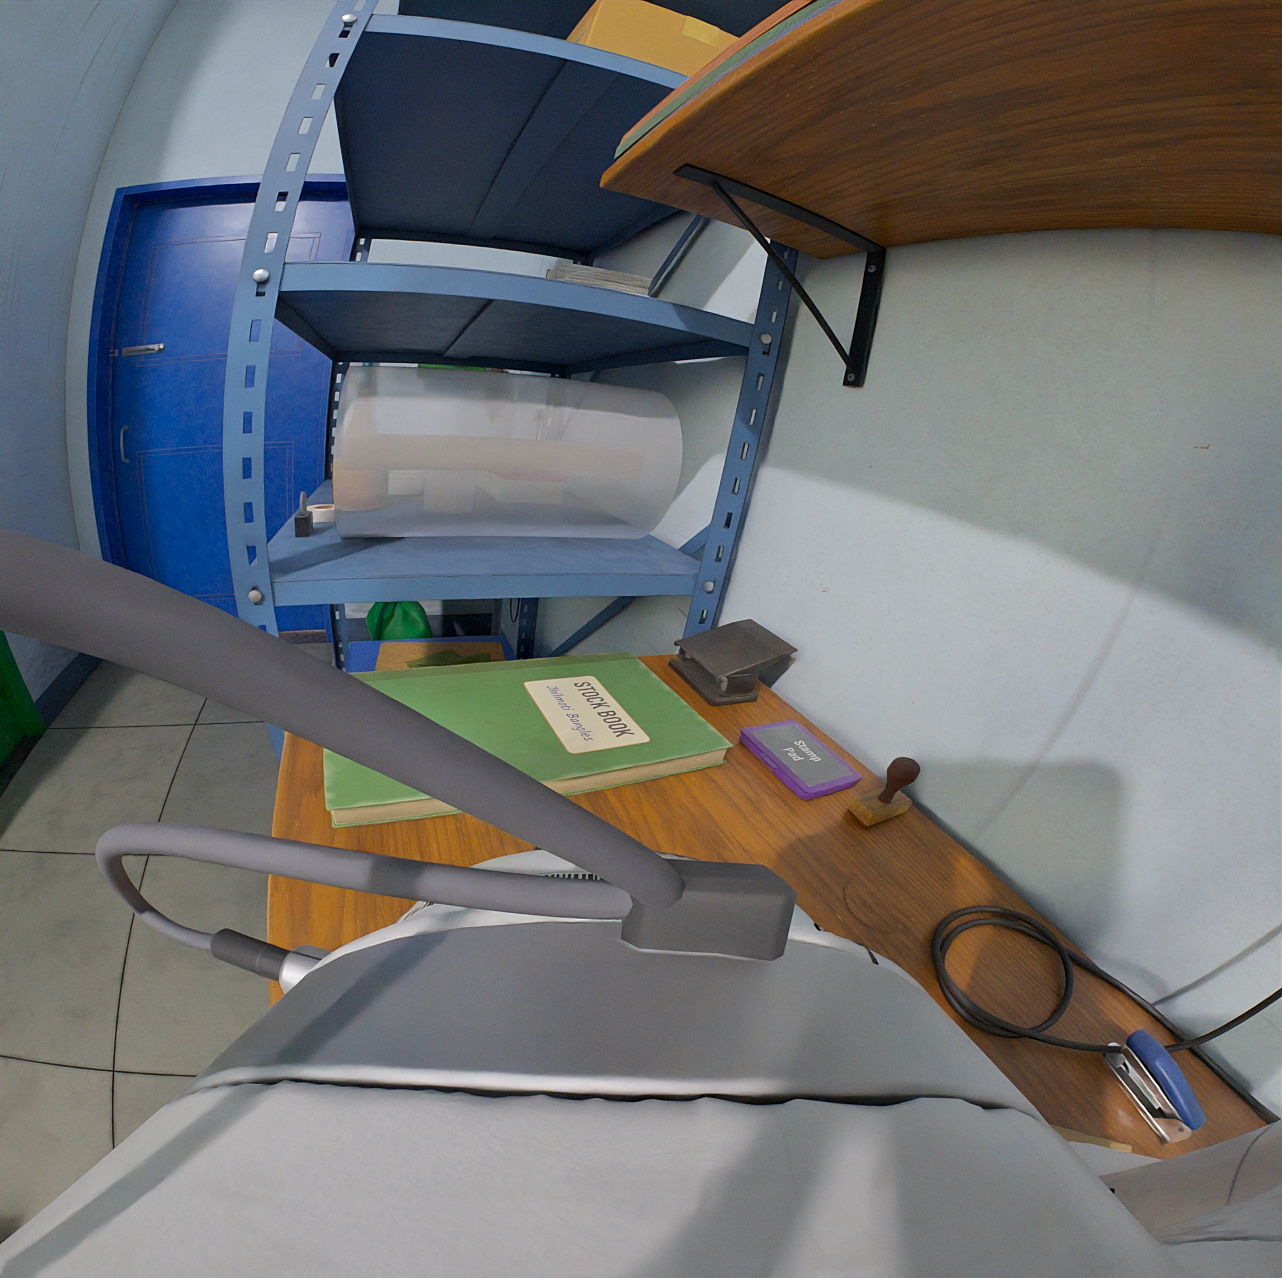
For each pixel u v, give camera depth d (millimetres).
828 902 310
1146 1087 121
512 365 1109
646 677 547
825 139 200
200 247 1018
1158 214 133
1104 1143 93
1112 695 276
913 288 364
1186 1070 121
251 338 1316
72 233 655
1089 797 286
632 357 839
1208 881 187
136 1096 337
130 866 785
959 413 365
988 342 318
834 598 534
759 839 369
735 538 643
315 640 1958
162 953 629
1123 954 228
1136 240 170
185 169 739
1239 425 165
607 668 554
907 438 421
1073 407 271
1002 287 286
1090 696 292
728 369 649
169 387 1272
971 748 389
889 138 179
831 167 238
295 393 1504
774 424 585
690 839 363
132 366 1156
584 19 247
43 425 943
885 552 466
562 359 1043
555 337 745
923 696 437
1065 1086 145
